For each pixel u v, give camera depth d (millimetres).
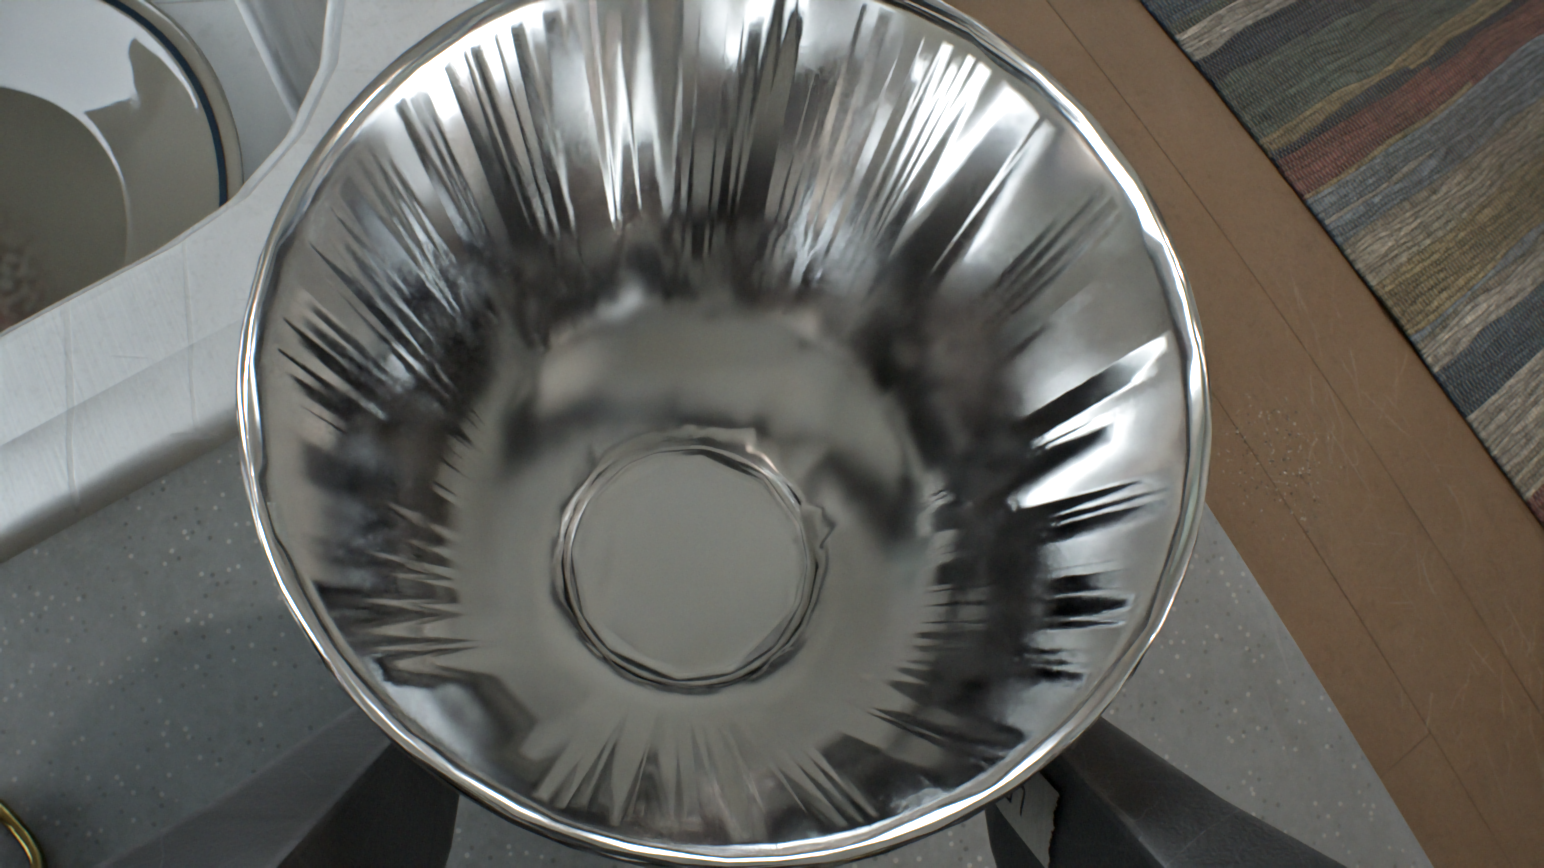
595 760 101
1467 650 1173
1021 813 105
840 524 169
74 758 164
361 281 103
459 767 80
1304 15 1421
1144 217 101
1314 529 1195
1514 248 1345
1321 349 1267
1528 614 1196
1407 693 1149
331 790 88
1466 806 1116
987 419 129
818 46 112
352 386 104
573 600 175
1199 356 97
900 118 117
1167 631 192
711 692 160
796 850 81
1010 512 122
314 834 82
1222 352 1249
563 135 117
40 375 180
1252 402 1234
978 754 90
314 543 88
